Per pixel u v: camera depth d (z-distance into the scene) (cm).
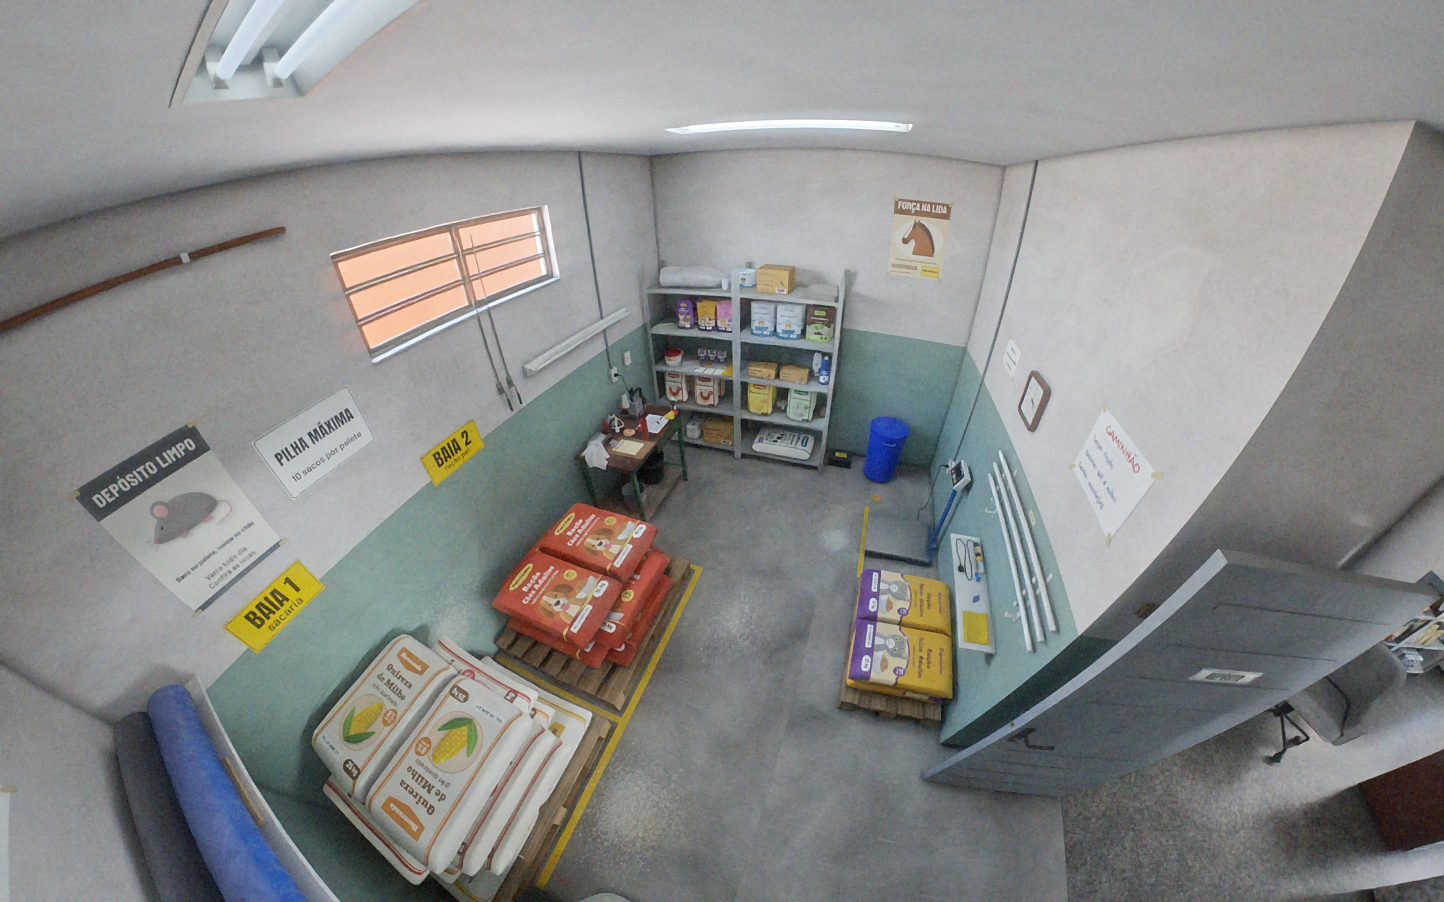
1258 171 46.0
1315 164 32.4
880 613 230.4
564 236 239.8
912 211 270.8
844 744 194.8
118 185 35.9
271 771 94.0
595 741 187.1
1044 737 109.4
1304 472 50.3
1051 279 163.4
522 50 58.8
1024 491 173.8
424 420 172.3
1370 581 36.5
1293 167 37.3
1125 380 103.9
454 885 109.1
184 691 61.3
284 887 36.1
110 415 52.4
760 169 288.9
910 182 258.5
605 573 234.3
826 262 319.1
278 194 85.4
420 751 114.8
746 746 197.3
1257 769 119.1
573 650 209.3
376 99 61.1
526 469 253.4
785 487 382.6
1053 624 117.8
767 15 54.2
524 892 122.5
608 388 332.7
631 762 188.6
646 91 104.7
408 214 137.1
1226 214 57.7
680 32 61.3
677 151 287.4
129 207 45.9
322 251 107.2
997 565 187.4
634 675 232.2
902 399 368.2
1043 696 131.3
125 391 55.6
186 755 46.0
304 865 44.5
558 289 248.3
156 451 65.7
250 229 80.6
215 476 84.4
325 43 36.8
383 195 123.3
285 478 109.5
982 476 238.6
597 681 216.7
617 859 145.6
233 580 90.6
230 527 90.0
